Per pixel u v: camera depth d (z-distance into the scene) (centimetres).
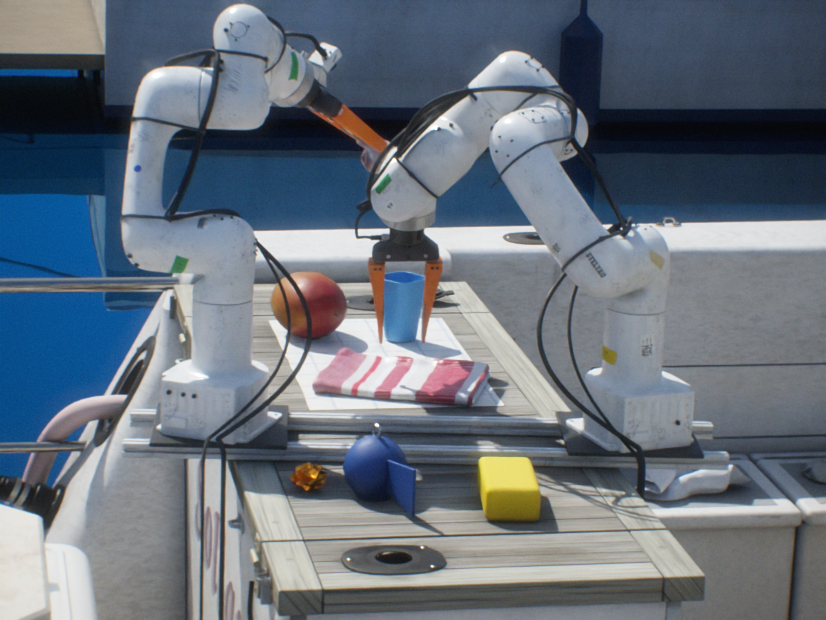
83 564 364.8
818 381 430.1
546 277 415.8
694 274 420.6
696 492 405.7
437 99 308.7
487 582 271.6
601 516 294.4
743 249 421.7
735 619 406.6
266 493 298.4
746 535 402.8
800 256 423.3
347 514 292.0
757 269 422.4
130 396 399.0
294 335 369.6
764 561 404.7
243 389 308.3
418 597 270.4
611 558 280.5
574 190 302.7
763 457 428.4
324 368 352.6
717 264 420.8
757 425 430.3
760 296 423.9
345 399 338.0
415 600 270.4
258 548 283.7
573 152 314.5
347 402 336.6
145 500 395.1
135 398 397.4
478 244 416.4
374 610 269.8
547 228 303.7
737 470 407.1
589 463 312.2
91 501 395.4
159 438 309.8
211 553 355.8
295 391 341.2
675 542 286.4
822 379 430.1
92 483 396.8
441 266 336.5
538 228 305.0
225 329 309.5
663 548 284.2
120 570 395.1
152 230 307.6
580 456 312.0
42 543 291.0
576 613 275.5
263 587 284.2
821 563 406.7
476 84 317.5
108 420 408.2
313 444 311.6
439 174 318.4
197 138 312.1
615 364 313.5
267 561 276.8
